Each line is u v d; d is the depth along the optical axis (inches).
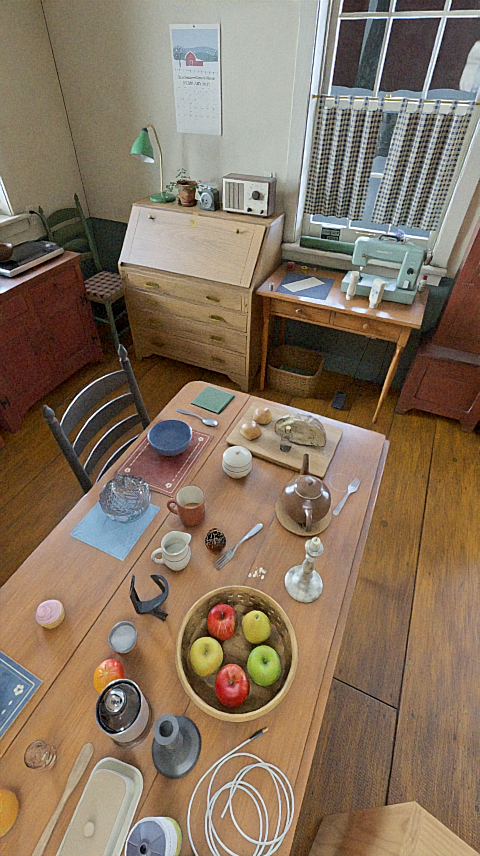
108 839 25.53
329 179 88.04
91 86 96.05
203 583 40.44
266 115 84.49
